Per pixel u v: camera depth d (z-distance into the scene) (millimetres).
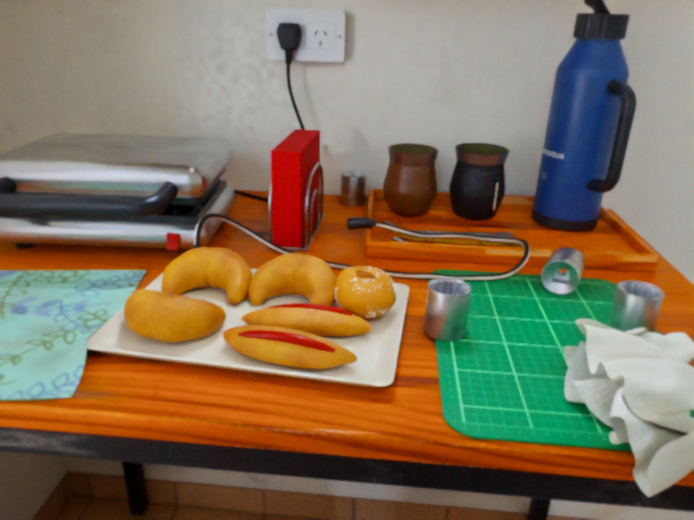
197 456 448
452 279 552
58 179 663
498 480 431
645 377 410
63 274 649
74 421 438
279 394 460
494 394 463
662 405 407
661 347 450
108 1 888
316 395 460
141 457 454
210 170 702
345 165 956
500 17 847
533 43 857
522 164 929
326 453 428
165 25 895
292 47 842
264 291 585
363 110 918
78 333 533
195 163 681
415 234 762
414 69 887
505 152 813
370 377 480
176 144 767
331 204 920
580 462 410
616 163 730
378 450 422
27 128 981
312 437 423
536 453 410
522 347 531
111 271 660
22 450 463
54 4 897
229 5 875
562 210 803
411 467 433
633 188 928
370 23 867
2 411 440
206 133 956
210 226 711
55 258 695
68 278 640
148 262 692
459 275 658
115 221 694
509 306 605
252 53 899
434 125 918
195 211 707
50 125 976
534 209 846
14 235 692
